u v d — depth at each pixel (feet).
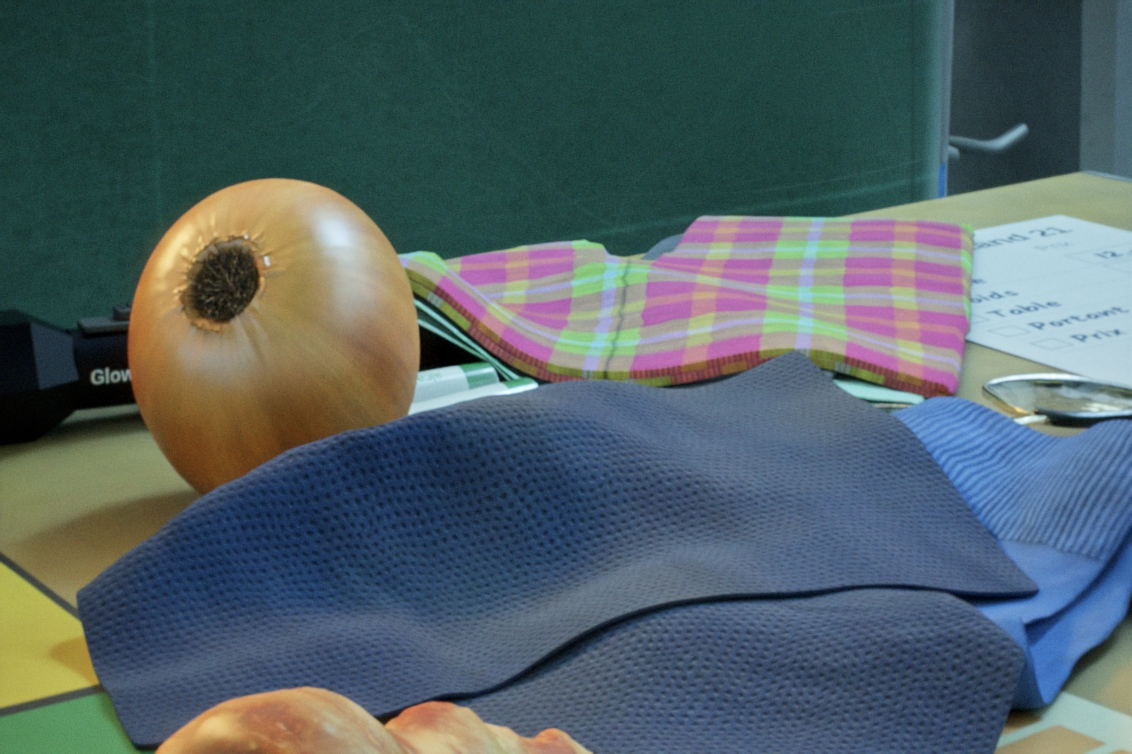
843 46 4.233
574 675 1.935
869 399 2.633
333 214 2.314
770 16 4.149
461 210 3.900
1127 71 4.568
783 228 3.268
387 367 2.296
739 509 2.144
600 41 3.990
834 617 1.950
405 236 3.851
